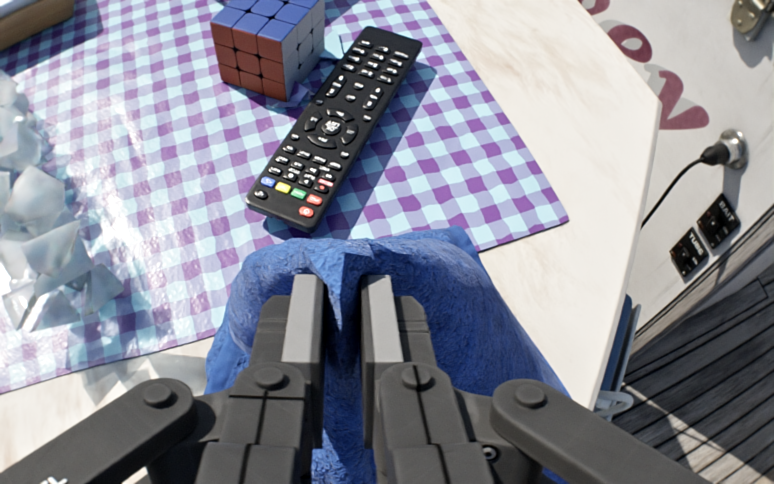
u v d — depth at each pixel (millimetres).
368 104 354
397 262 138
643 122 400
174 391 88
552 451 80
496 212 346
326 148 337
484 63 414
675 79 710
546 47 431
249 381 92
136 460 75
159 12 422
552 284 327
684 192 765
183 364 287
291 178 323
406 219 339
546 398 91
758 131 594
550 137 383
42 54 394
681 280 822
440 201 347
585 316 318
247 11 344
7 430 255
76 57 393
